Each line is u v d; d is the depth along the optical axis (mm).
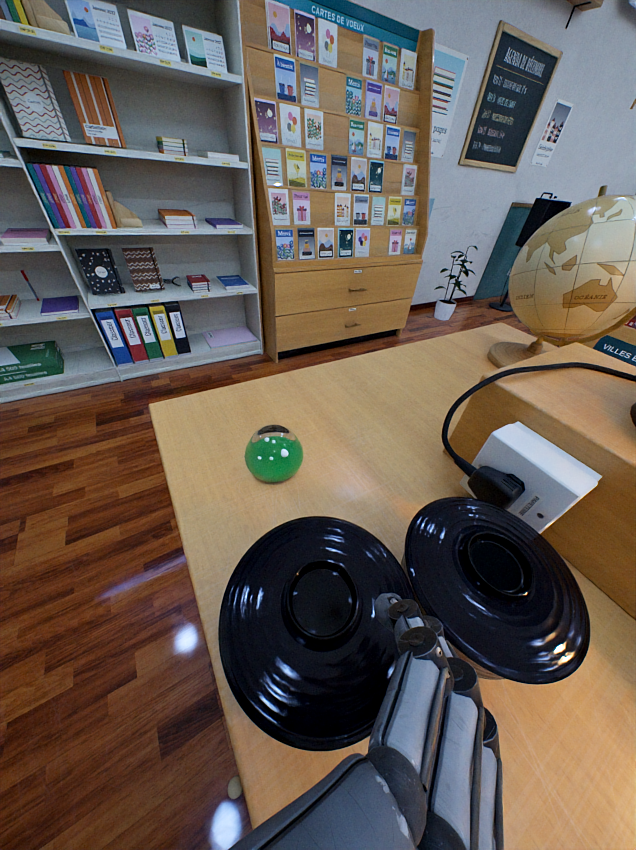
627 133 3196
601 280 432
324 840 53
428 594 200
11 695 753
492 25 1903
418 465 391
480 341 712
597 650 250
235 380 1880
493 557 218
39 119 1146
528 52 2115
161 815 638
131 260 1565
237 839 623
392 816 56
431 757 68
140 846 608
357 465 381
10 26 942
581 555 293
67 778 663
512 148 2538
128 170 1451
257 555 208
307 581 195
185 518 306
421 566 213
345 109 1664
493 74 2082
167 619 901
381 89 1709
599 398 309
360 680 161
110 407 1589
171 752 705
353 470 375
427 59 1738
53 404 1568
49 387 1607
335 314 2060
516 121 2400
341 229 1808
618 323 466
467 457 378
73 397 1624
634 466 238
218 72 1224
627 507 250
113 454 1354
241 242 1840
